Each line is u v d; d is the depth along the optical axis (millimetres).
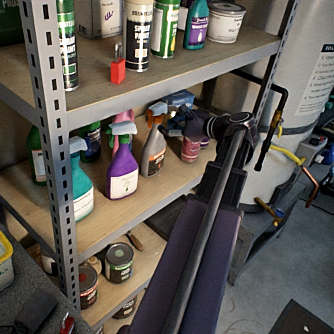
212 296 421
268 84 1238
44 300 822
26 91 673
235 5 1056
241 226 1730
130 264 1277
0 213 1218
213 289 428
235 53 989
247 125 800
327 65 1332
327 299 1986
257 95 1420
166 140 1370
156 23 852
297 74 1332
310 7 1189
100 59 843
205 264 456
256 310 1878
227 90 1519
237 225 520
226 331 1768
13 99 675
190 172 1221
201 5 908
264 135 1512
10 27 825
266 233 2330
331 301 1979
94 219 996
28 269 941
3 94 699
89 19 904
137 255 1430
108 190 1041
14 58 786
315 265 2166
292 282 2046
